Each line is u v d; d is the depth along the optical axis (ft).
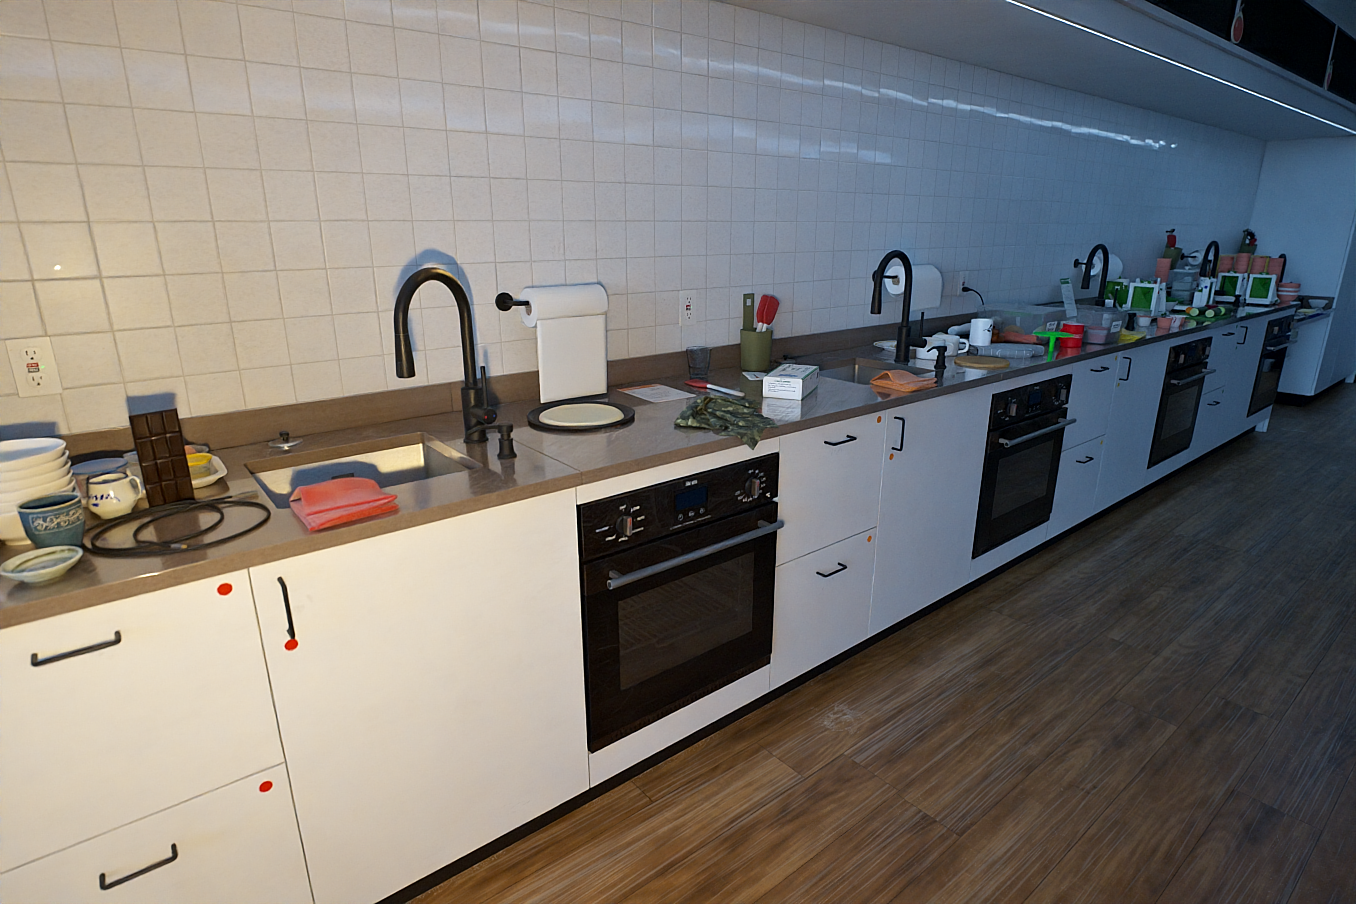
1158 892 5.224
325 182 5.539
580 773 5.675
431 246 6.147
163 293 5.064
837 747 6.726
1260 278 15.265
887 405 6.985
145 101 4.764
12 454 3.929
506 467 5.027
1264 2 10.860
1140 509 12.343
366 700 4.422
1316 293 18.664
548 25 6.338
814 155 8.707
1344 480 13.727
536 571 4.988
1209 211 17.359
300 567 4.002
